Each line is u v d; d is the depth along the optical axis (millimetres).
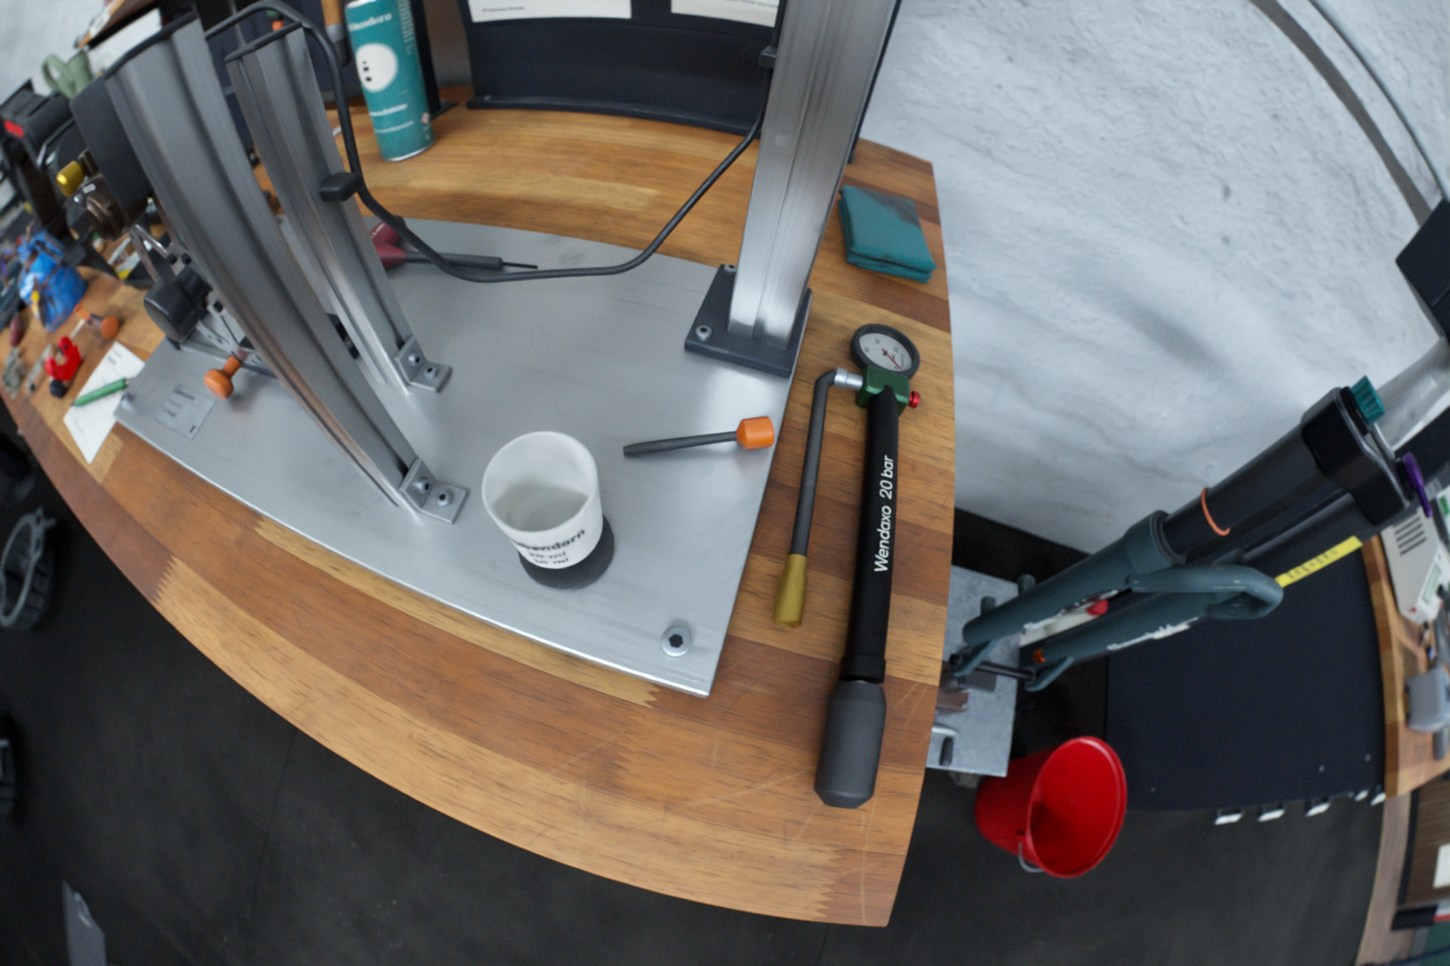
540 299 290
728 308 291
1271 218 336
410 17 278
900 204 379
